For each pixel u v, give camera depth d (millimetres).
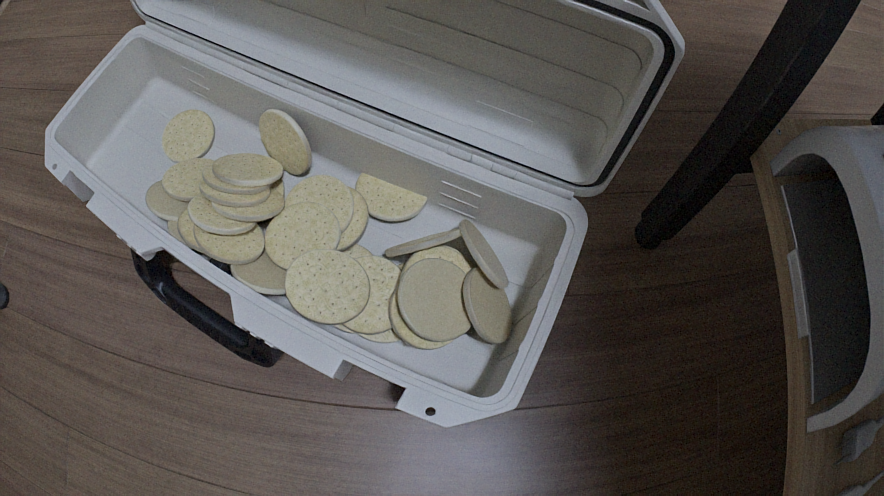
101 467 260
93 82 443
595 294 388
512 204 380
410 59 380
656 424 302
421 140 397
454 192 405
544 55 317
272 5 409
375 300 359
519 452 302
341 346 298
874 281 137
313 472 292
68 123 421
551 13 290
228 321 357
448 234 365
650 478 268
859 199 165
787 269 222
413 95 403
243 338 345
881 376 103
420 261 355
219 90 475
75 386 309
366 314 352
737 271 383
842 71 548
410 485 287
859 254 209
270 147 462
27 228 409
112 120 484
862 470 101
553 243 380
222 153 477
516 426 318
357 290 358
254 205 399
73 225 419
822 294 199
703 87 528
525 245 414
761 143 267
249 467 289
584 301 384
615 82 303
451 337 328
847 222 226
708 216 425
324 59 426
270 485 280
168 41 475
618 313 374
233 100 475
